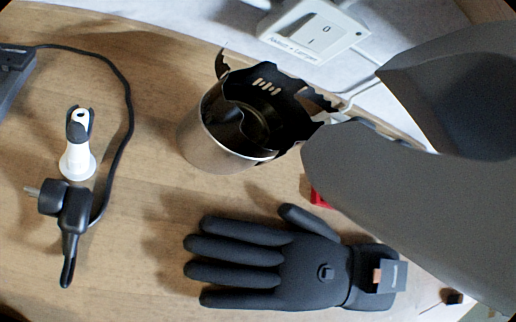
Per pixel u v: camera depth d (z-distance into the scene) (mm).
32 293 141
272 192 324
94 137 234
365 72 345
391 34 267
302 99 391
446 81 62
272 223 306
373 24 256
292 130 283
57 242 178
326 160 67
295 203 336
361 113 419
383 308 309
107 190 218
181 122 276
